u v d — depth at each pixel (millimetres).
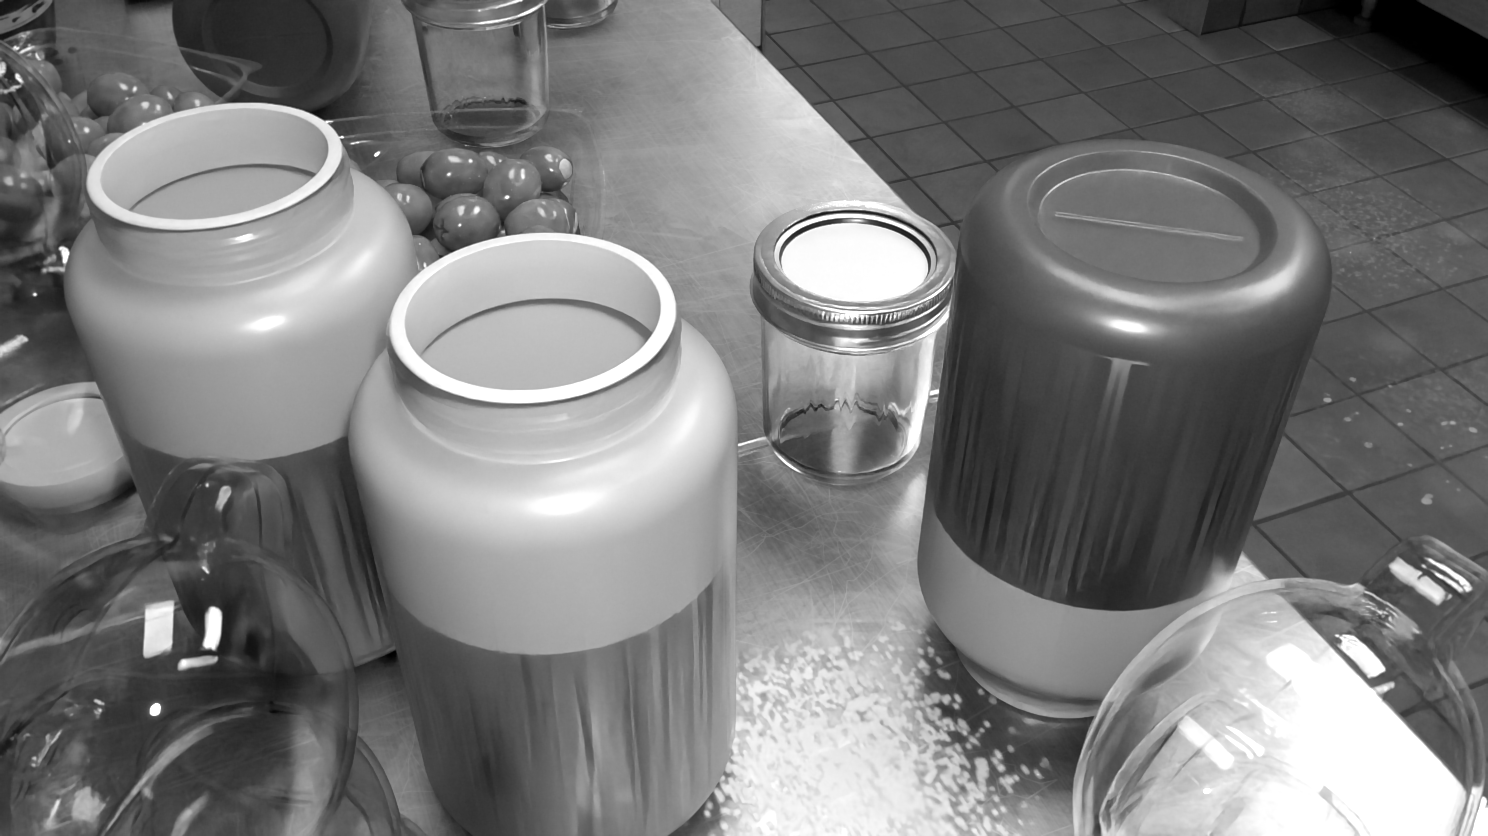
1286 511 1808
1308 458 1887
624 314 379
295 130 399
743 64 792
